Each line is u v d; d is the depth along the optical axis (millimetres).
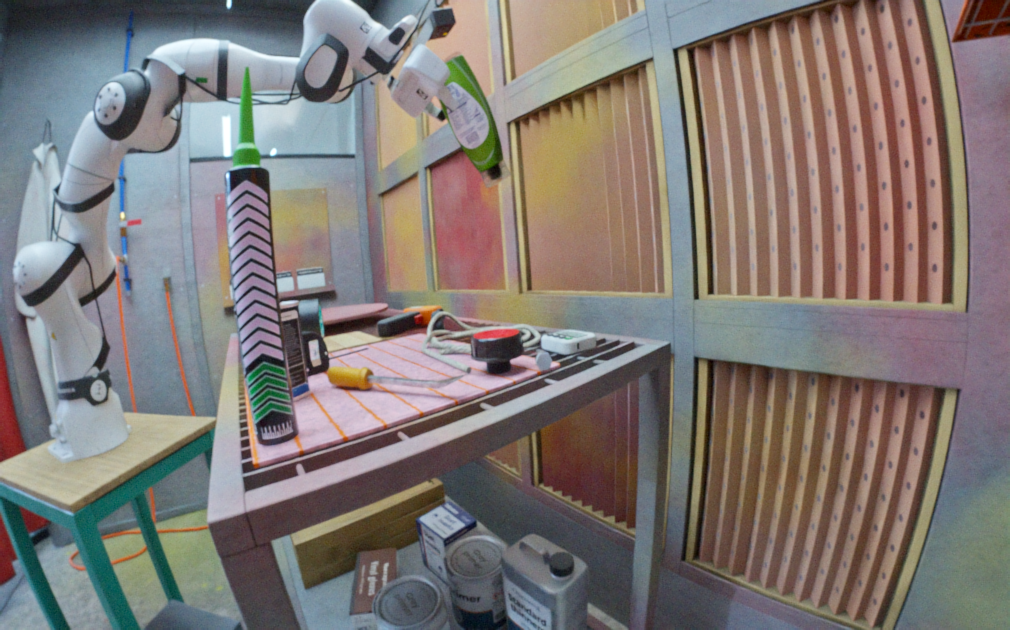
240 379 570
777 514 640
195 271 1586
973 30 210
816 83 504
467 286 1452
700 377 755
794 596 606
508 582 688
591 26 841
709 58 655
